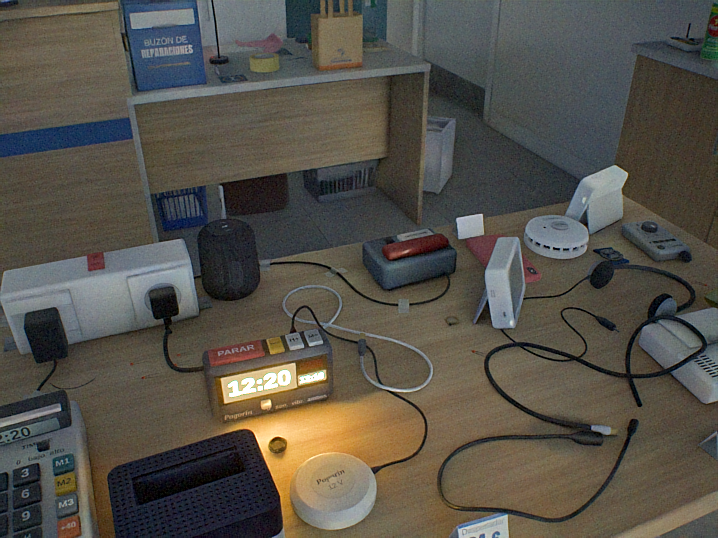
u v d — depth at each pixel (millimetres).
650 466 687
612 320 918
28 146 2144
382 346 870
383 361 843
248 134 2791
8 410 664
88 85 2125
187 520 554
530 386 800
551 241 1057
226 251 907
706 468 682
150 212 2466
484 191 3286
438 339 883
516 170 3522
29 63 2024
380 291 986
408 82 2748
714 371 760
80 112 2158
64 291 824
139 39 2169
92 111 2171
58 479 607
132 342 879
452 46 4481
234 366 713
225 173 2841
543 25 3448
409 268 976
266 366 722
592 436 707
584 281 1008
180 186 2793
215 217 3047
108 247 2437
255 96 2718
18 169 2172
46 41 2011
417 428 740
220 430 738
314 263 1051
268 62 2447
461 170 3523
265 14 3981
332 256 1078
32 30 1980
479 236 1136
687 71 2074
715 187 2064
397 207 3129
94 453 707
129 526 548
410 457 696
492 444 718
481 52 4150
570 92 3356
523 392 790
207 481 628
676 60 2071
